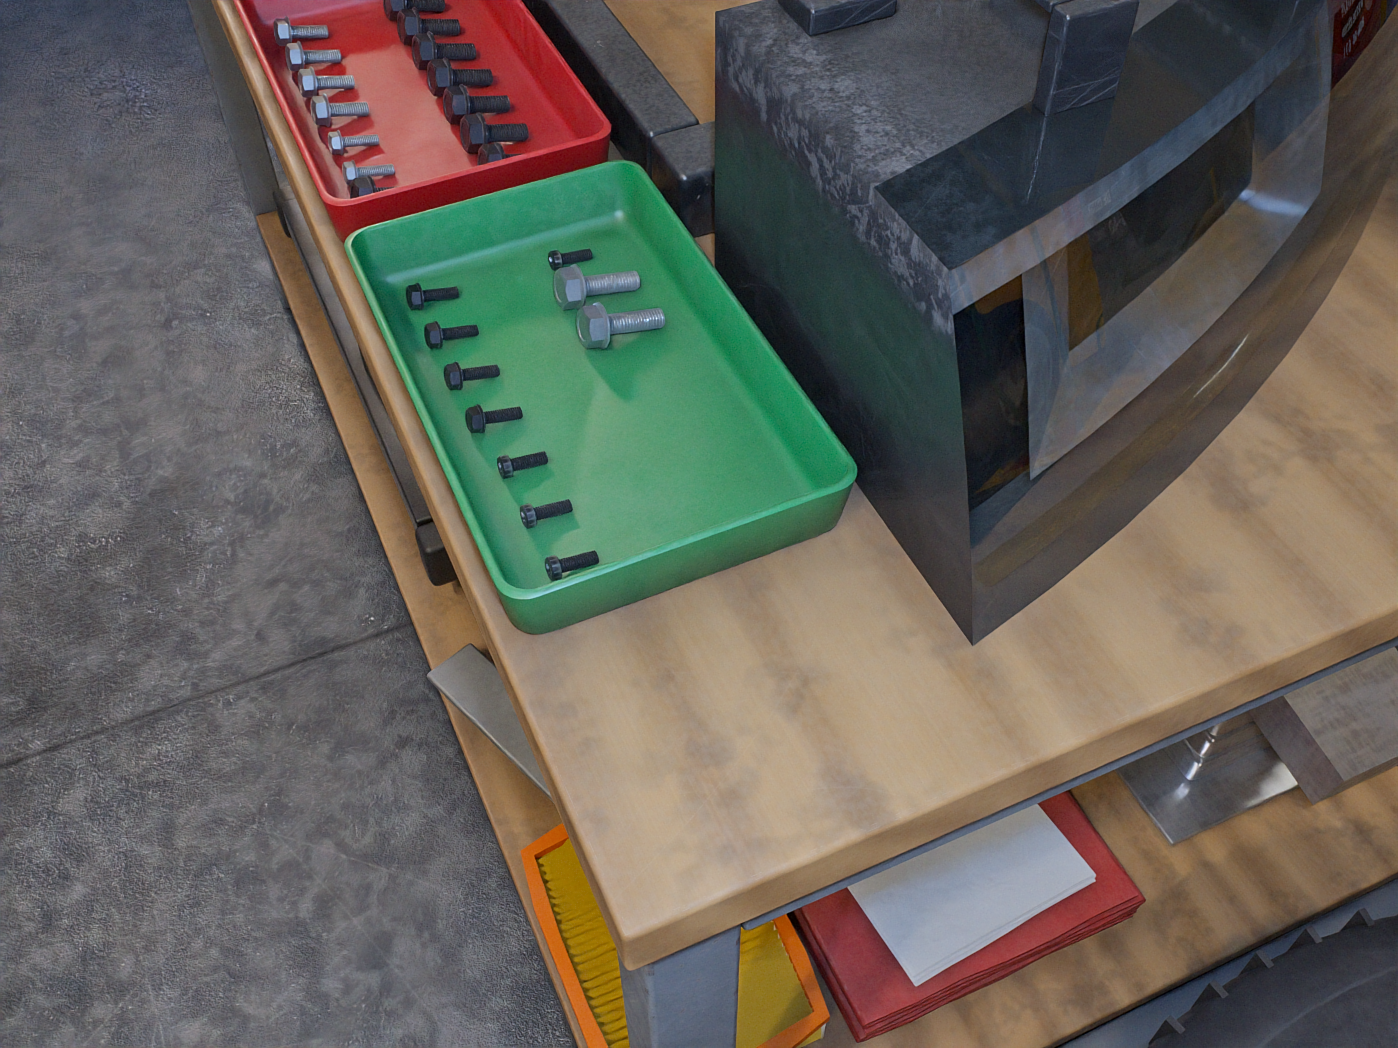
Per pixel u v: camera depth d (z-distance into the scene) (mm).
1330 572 538
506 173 670
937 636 520
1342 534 551
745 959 1063
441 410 597
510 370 613
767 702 501
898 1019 1045
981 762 484
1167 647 515
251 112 1643
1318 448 582
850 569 541
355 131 737
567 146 673
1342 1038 727
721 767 484
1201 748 1149
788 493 563
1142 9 545
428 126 739
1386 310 639
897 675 508
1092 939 1104
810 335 565
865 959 1056
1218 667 509
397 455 1331
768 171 550
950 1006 1070
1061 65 482
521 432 587
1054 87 488
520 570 538
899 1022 1046
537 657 515
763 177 557
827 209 510
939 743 489
